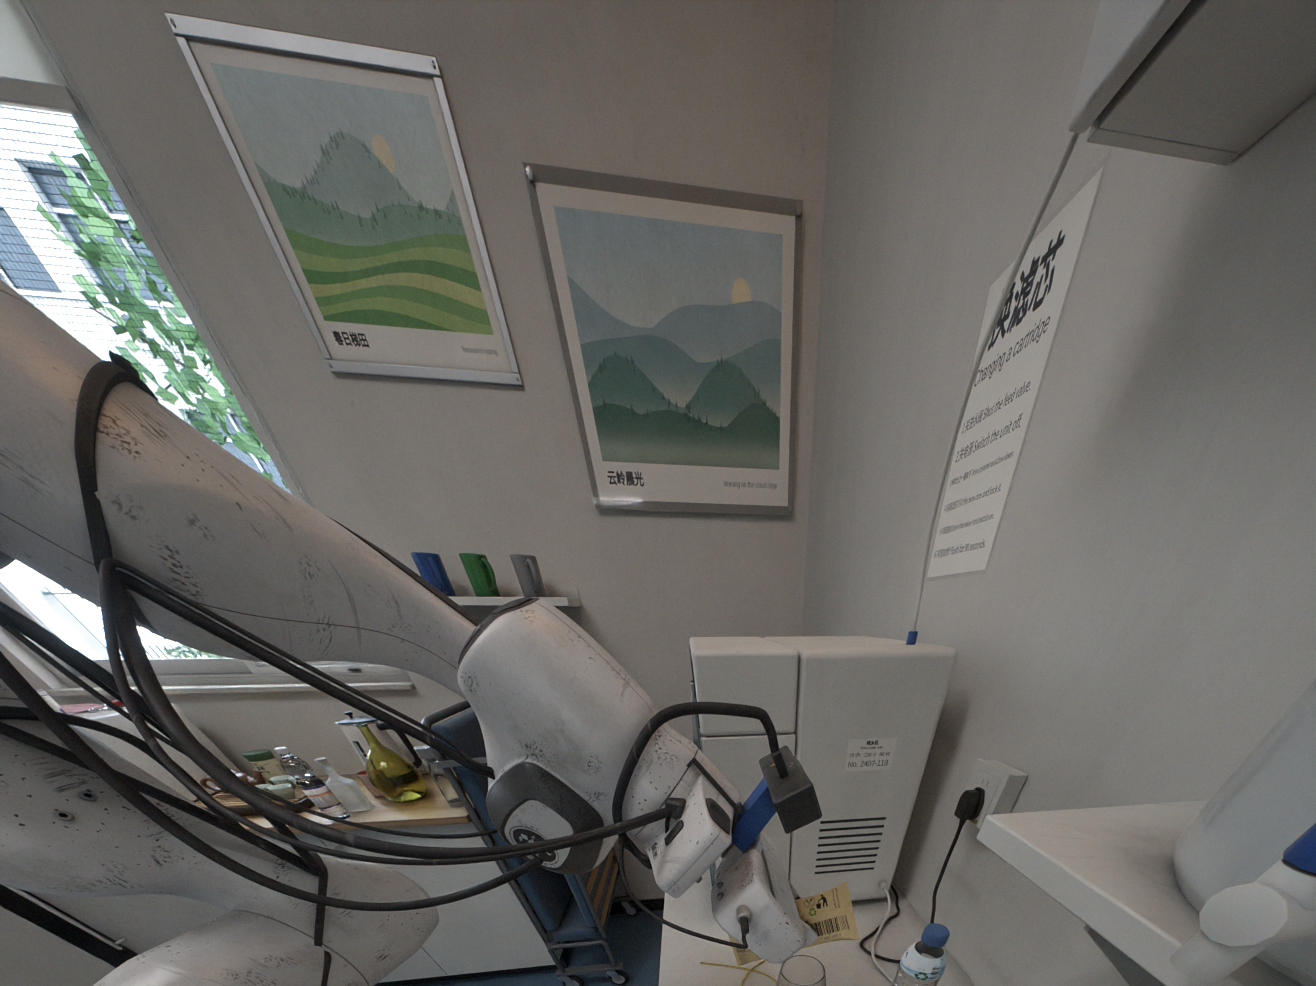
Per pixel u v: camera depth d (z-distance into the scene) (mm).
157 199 805
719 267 944
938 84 545
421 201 844
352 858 167
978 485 554
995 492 527
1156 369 345
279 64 739
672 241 913
